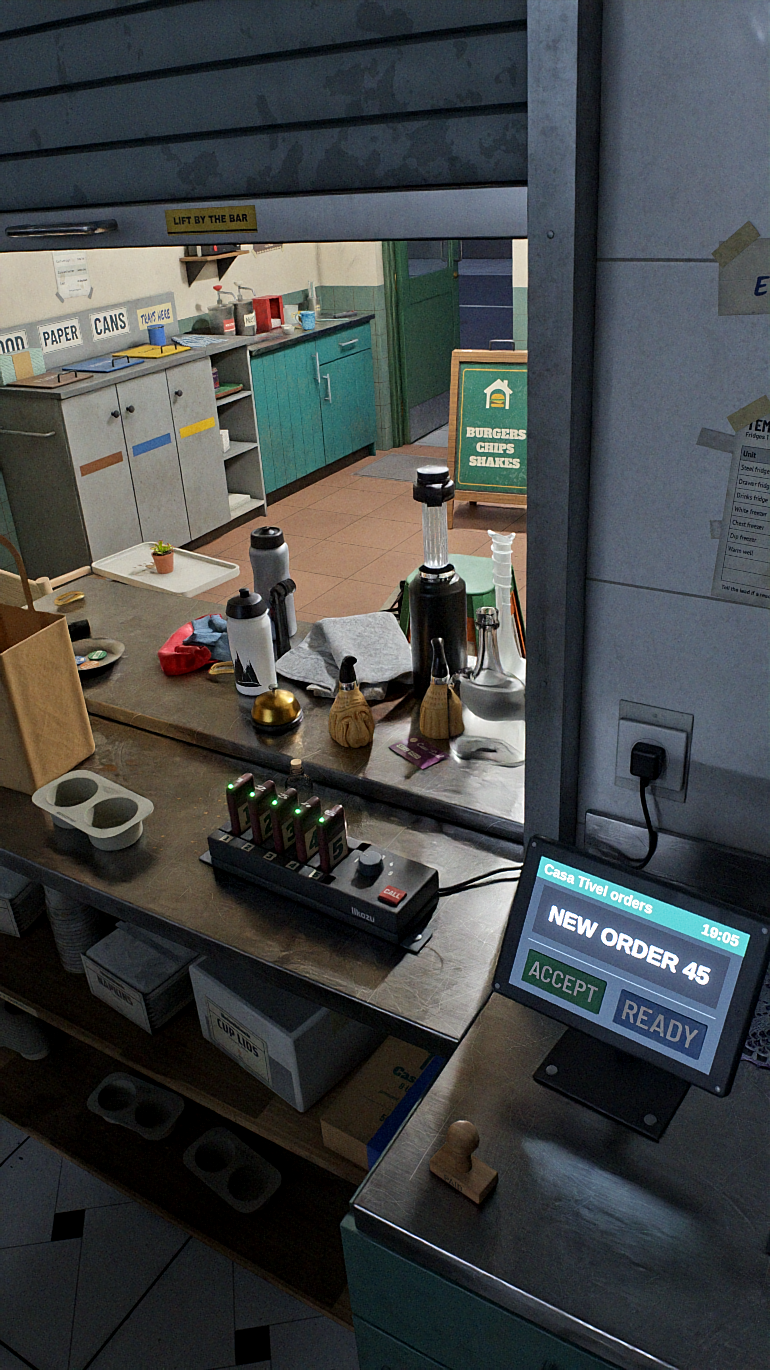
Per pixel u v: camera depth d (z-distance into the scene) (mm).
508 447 4975
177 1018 1661
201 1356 1654
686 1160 931
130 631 2004
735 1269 834
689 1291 820
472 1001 1128
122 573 2856
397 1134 1024
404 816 1451
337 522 5421
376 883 1242
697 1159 931
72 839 1449
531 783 1274
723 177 919
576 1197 905
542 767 1253
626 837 1297
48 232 1253
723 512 1058
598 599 1184
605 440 1094
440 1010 1119
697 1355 774
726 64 876
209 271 5475
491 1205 904
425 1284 910
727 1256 845
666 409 1044
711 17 866
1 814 1516
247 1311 1719
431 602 1578
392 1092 1431
